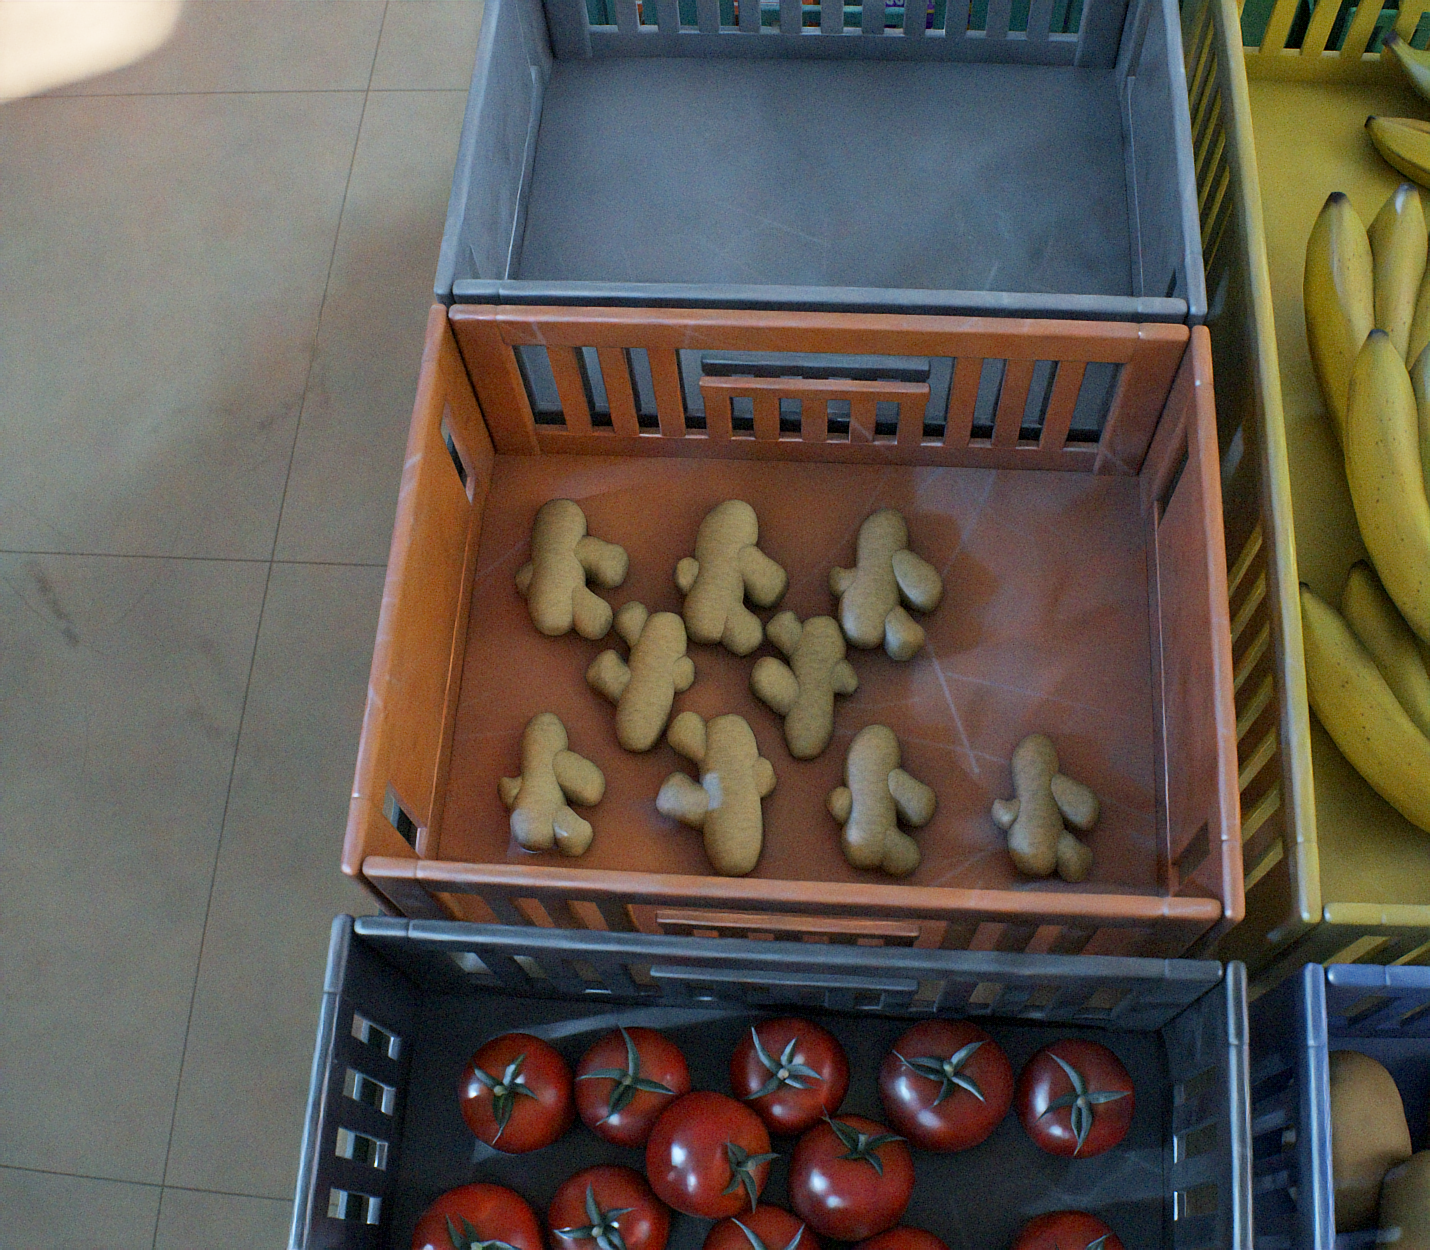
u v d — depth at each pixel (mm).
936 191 913
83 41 1906
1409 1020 680
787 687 778
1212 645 655
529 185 930
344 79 1847
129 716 1542
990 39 931
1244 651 726
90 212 1795
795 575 823
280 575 1592
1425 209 888
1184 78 772
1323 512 817
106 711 1545
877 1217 656
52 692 1557
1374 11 872
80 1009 1428
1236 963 601
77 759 1527
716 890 627
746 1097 682
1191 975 601
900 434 815
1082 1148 664
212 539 1613
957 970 610
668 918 682
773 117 942
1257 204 739
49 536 1628
